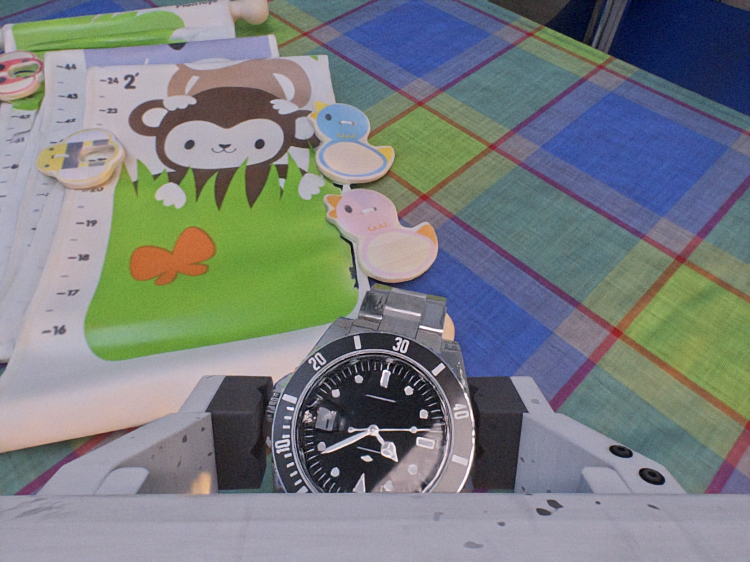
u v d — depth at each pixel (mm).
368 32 426
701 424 228
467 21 435
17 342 233
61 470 75
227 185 303
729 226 297
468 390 99
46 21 379
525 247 289
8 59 362
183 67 362
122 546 53
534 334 255
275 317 247
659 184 318
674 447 222
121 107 342
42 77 356
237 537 54
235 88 357
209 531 55
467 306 265
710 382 240
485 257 284
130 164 315
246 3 399
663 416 230
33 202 293
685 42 923
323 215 288
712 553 53
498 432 96
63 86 356
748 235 293
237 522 56
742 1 1034
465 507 59
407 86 380
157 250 277
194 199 296
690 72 876
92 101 338
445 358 102
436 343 104
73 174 295
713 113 359
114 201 294
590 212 304
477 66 395
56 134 328
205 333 241
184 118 341
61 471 75
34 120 345
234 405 95
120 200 294
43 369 227
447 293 270
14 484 215
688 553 53
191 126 338
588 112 361
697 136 344
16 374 223
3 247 279
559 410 232
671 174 323
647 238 292
